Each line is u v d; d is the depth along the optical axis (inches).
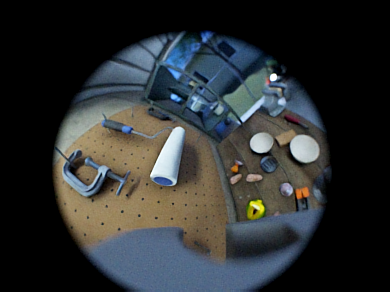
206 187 10.33
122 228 2.90
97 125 4.18
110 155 4.73
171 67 8.51
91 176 2.79
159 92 20.13
